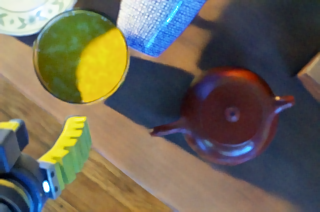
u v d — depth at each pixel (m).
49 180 0.515
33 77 0.815
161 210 1.585
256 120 0.750
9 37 0.817
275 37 0.814
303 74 0.740
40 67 0.676
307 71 0.722
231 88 0.751
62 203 1.588
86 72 0.676
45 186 0.512
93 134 0.812
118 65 0.676
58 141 0.551
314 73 0.722
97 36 0.677
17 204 0.476
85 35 0.677
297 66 0.812
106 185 1.588
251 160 0.809
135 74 0.814
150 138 0.811
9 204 0.473
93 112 0.813
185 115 0.761
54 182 0.519
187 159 0.810
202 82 0.760
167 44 0.741
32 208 0.502
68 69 0.676
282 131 0.810
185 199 0.809
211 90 0.752
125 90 0.813
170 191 0.809
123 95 0.813
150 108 0.812
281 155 0.809
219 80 0.755
